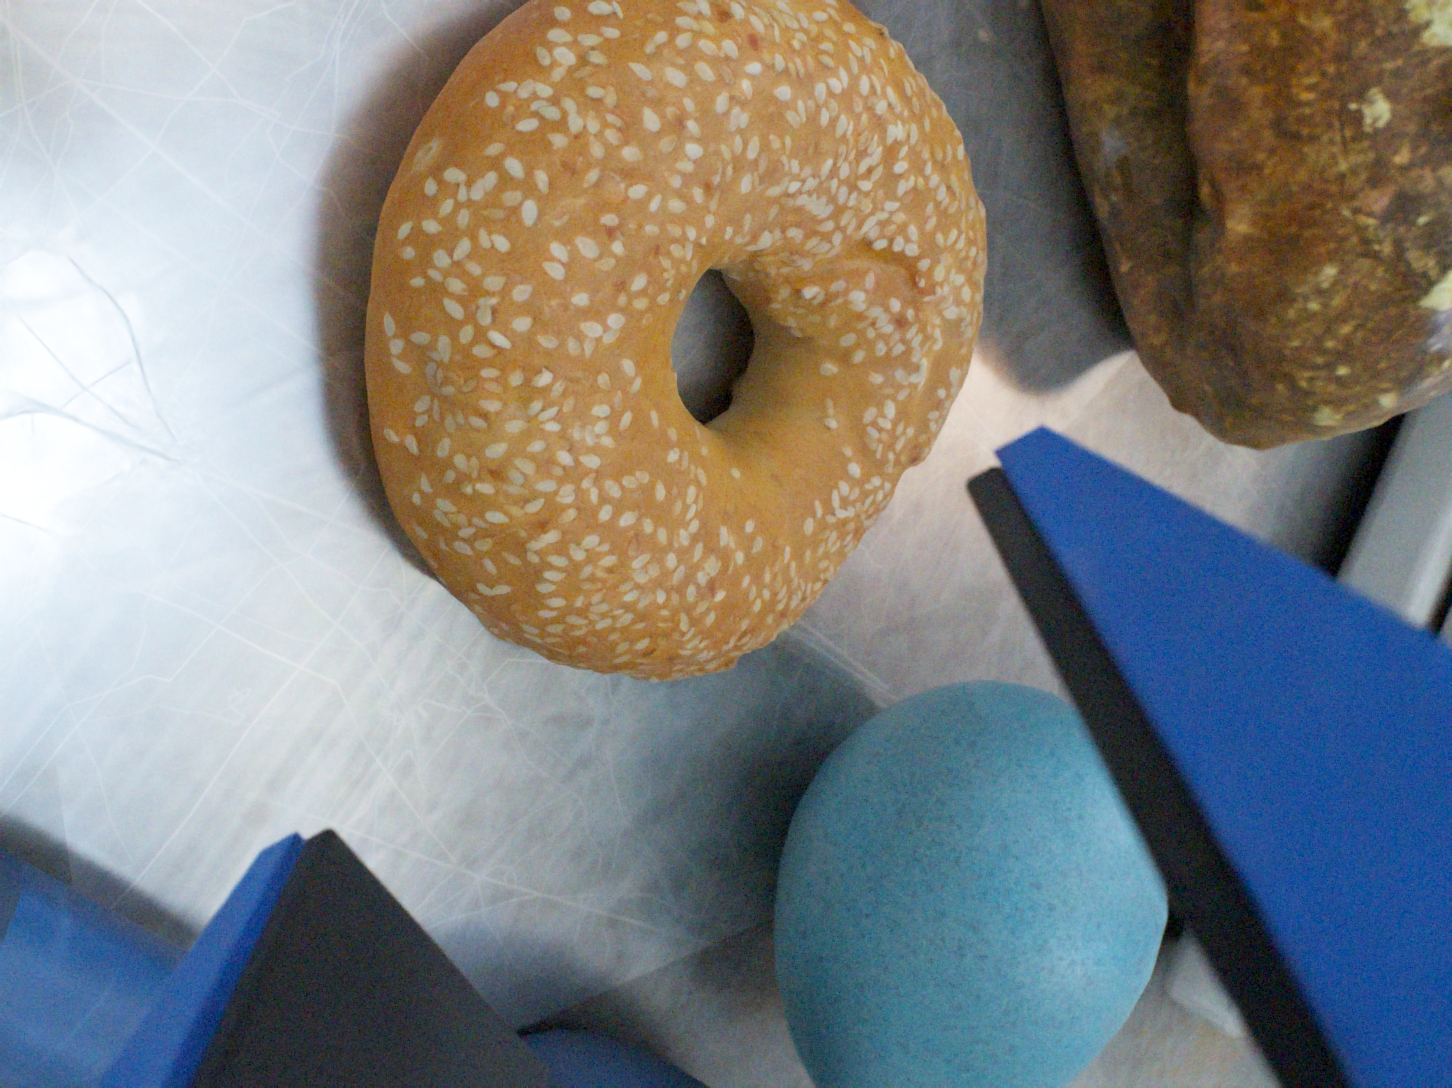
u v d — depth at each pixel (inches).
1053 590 1.99
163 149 5.02
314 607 6.03
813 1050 7.84
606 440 5.45
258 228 5.35
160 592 5.55
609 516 5.55
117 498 5.32
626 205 5.20
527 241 5.08
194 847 6.02
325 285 5.60
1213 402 8.84
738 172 5.49
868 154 5.88
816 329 6.52
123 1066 2.29
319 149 5.41
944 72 7.51
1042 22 7.89
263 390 5.57
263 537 5.77
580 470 5.43
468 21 5.64
